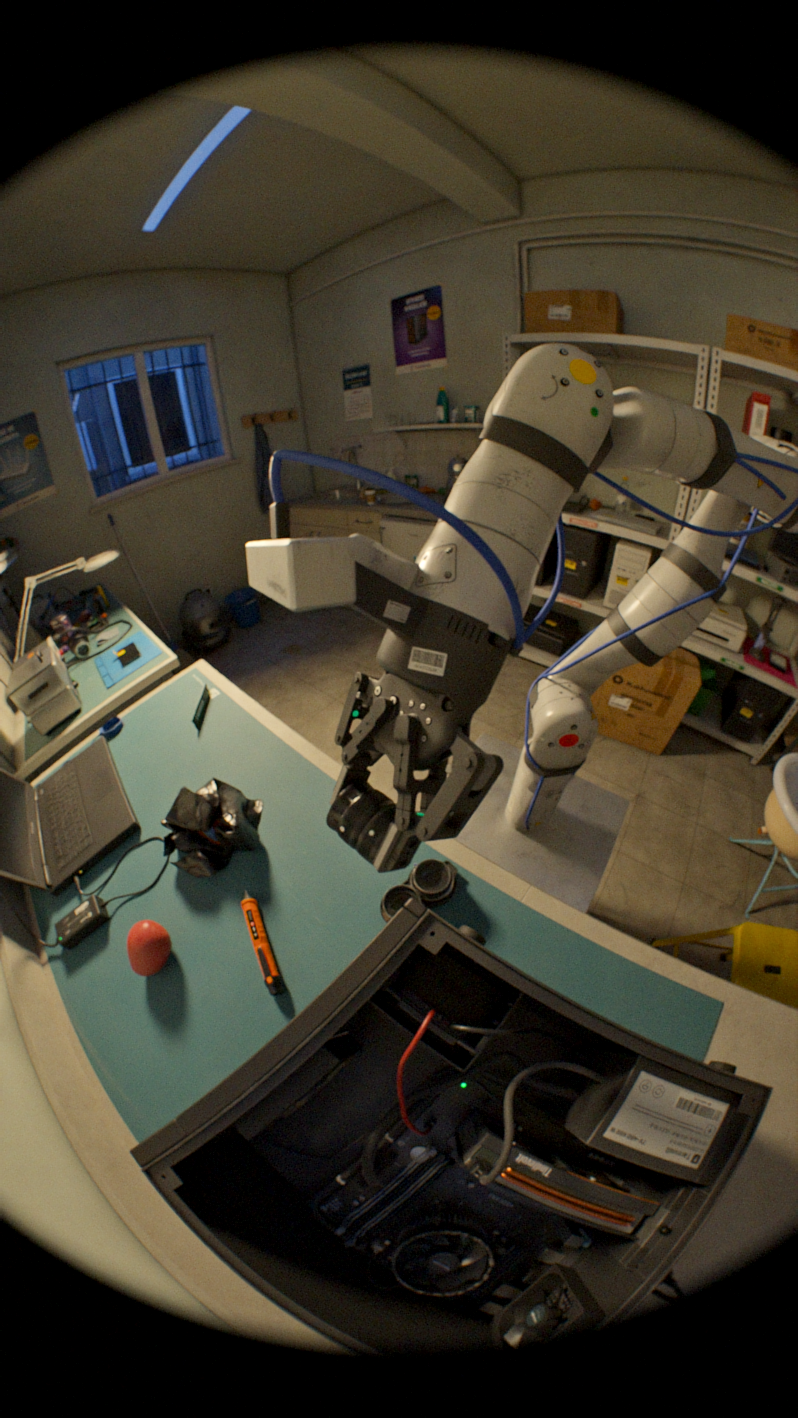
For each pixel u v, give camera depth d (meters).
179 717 0.747
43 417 1.055
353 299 1.574
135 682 0.859
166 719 0.744
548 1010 0.261
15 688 0.587
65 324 0.783
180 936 0.389
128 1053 0.242
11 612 1.242
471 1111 0.218
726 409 0.950
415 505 1.954
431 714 0.203
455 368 1.645
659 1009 0.282
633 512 1.603
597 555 1.622
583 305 0.835
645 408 0.165
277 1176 0.153
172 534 2.198
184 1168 0.100
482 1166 0.121
